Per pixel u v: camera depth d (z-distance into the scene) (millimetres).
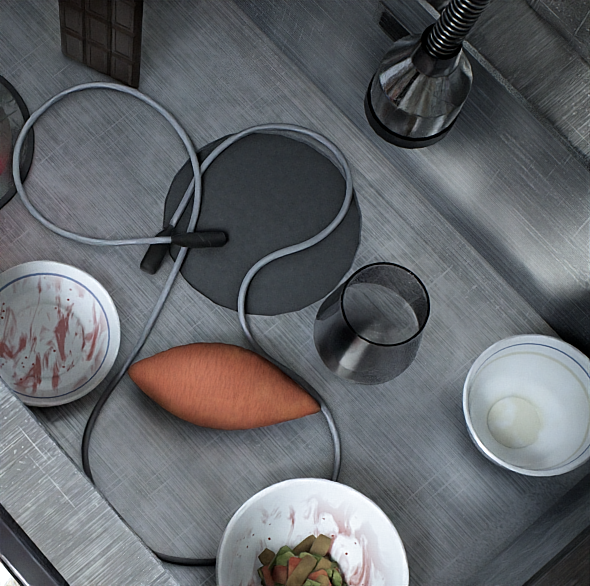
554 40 904
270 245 1077
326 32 1037
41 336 1048
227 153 1095
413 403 1042
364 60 1019
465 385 982
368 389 1044
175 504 1023
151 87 1105
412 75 710
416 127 734
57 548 824
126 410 1040
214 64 1109
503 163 960
